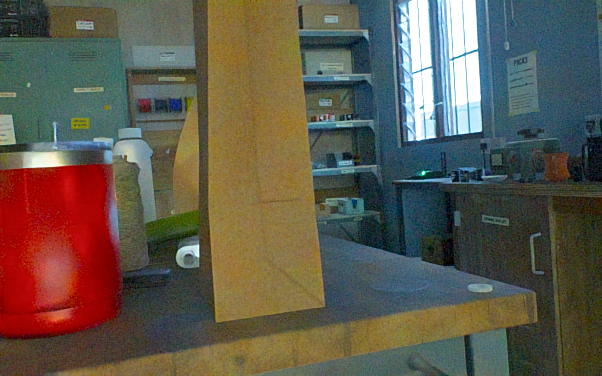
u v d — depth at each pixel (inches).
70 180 17.21
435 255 129.47
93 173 17.84
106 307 18.08
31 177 16.72
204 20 17.65
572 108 106.06
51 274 16.90
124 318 18.78
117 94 154.06
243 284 17.68
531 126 116.61
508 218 82.51
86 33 153.49
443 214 150.18
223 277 17.40
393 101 171.61
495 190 82.83
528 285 79.68
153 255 33.17
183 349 15.01
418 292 19.37
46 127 148.40
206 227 18.21
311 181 18.22
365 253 28.23
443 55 149.83
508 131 123.36
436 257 129.21
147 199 43.55
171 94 177.57
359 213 178.95
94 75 152.19
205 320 17.71
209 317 18.03
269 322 16.91
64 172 17.10
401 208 139.97
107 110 153.27
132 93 165.96
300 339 15.96
